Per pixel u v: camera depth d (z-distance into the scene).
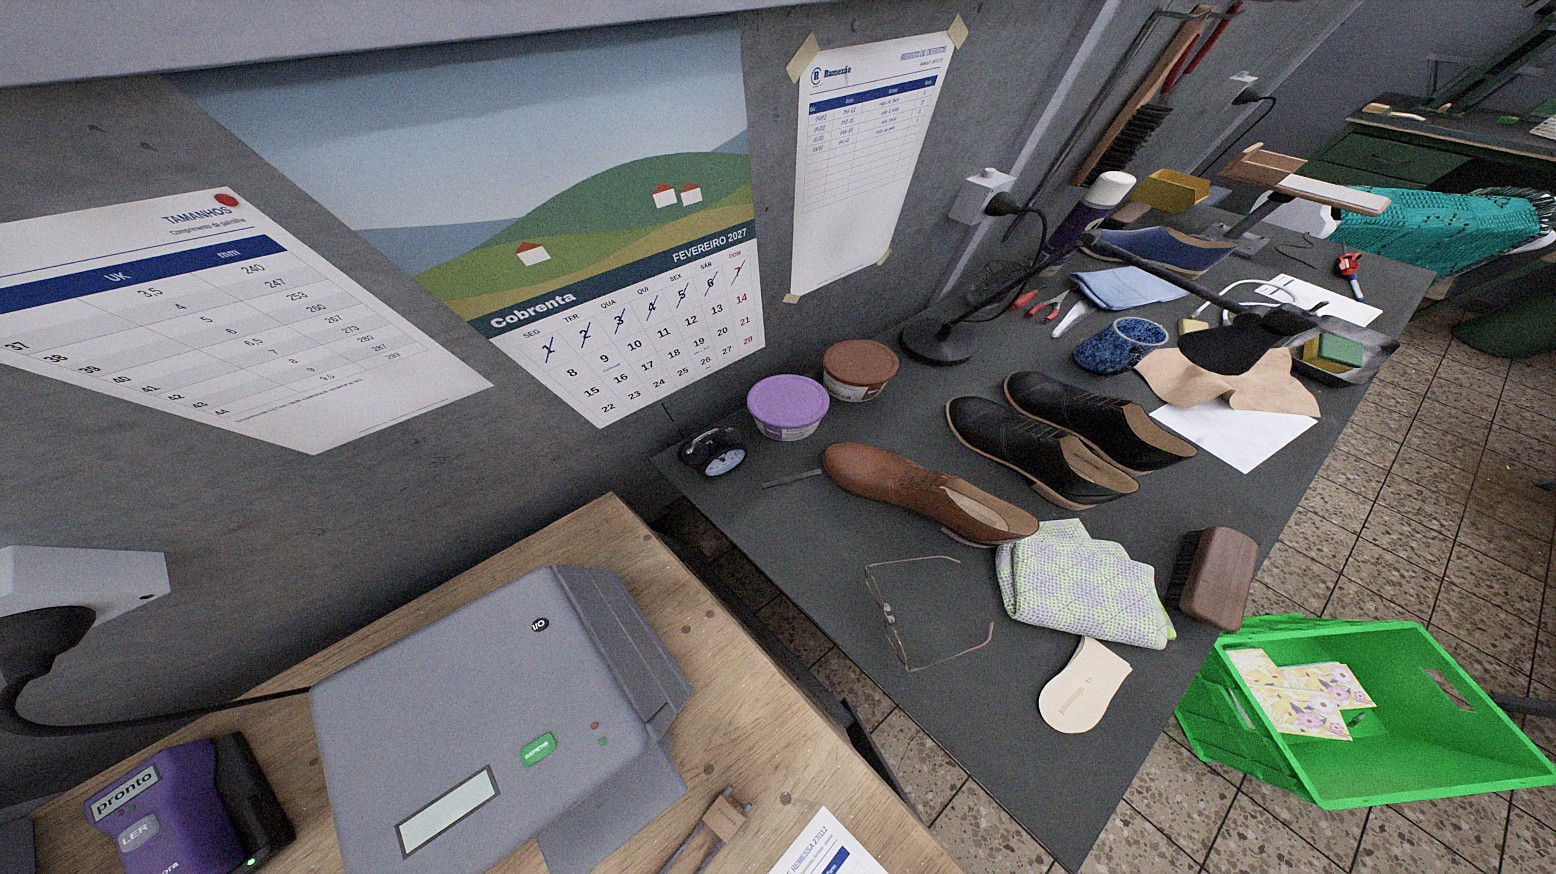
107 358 0.208
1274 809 0.988
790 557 0.513
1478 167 1.924
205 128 0.173
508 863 0.374
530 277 0.310
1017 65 0.460
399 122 0.205
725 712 0.445
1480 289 1.851
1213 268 0.935
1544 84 1.696
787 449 0.611
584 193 0.286
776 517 0.545
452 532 0.515
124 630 0.341
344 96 0.188
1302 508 1.482
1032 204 0.813
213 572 0.349
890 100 0.387
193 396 0.243
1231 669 0.951
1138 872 0.920
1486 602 1.294
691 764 0.418
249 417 0.270
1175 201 1.071
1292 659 1.176
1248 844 0.951
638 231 0.335
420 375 0.320
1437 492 1.534
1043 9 0.415
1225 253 0.827
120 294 0.194
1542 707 1.058
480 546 0.584
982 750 0.401
